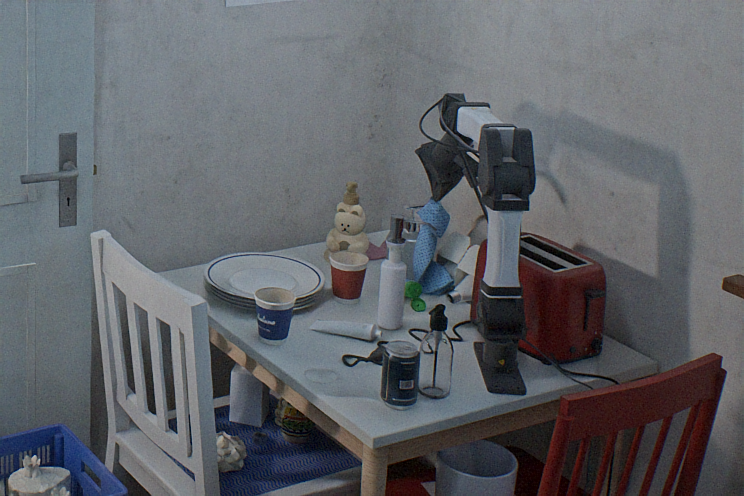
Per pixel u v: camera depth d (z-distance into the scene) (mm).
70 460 2773
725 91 2420
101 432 3151
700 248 2503
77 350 2899
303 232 3279
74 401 2926
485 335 2520
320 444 2830
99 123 2960
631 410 2214
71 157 2780
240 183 3163
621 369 2562
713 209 2468
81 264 2853
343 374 2538
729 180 2430
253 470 2729
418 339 2677
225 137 3115
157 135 3033
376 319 2779
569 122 2771
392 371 2385
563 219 2813
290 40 3133
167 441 2640
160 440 2661
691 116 2493
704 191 2482
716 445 2513
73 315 2875
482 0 2972
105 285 2778
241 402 2902
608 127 2677
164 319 2526
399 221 2676
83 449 2708
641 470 2685
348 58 3219
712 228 2474
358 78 3245
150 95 3001
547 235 2859
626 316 2682
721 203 2451
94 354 3093
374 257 3088
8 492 2697
